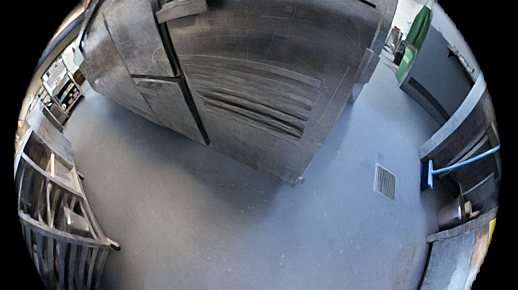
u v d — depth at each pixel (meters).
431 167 0.610
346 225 0.617
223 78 0.259
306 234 0.610
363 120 0.902
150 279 0.492
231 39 0.175
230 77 0.249
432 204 0.604
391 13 0.247
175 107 0.433
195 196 0.686
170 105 0.437
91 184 0.695
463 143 0.307
